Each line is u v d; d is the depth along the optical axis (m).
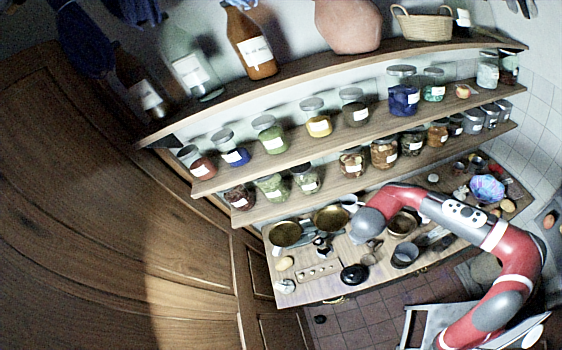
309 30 0.521
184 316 0.467
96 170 0.436
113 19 0.350
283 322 1.010
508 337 0.141
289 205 0.857
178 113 0.527
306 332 1.217
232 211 0.933
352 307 1.366
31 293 0.121
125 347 0.228
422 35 0.419
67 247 0.270
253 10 0.449
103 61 0.211
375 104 0.741
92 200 0.392
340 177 0.882
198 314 0.522
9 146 0.184
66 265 0.245
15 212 0.175
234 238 1.048
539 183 0.652
